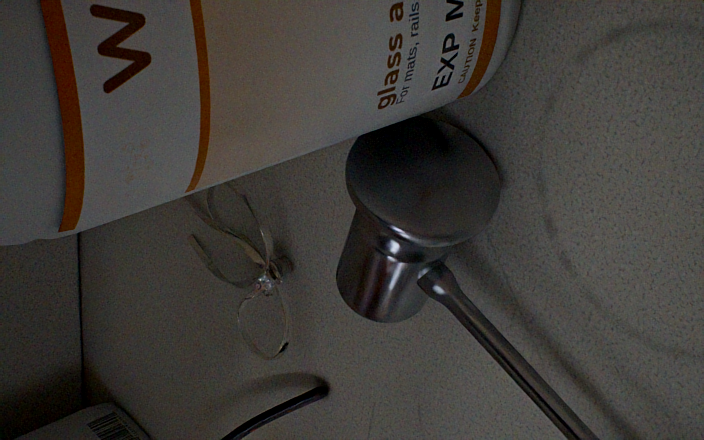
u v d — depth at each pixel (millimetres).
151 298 411
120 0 167
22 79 162
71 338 466
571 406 261
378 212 237
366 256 257
